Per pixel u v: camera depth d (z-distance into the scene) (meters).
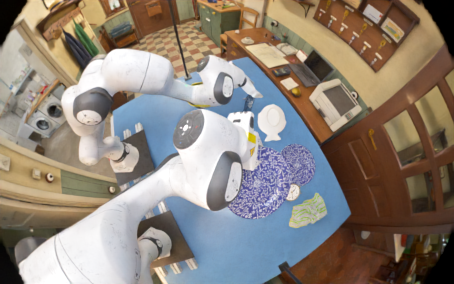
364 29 0.479
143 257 0.361
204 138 0.198
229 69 0.453
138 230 0.614
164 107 0.942
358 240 1.076
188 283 0.546
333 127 0.911
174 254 0.580
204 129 0.197
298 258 0.600
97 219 0.108
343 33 0.683
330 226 0.660
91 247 0.072
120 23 2.001
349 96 0.883
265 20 1.427
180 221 0.690
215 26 1.962
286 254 0.617
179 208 0.716
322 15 0.738
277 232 0.670
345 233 1.264
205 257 0.618
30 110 0.950
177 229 0.633
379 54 0.492
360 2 0.327
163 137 0.862
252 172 0.487
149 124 0.894
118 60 0.213
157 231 0.606
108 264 0.072
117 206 0.157
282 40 1.322
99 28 1.789
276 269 0.583
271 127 0.872
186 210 0.714
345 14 0.535
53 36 0.410
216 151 0.219
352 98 0.853
